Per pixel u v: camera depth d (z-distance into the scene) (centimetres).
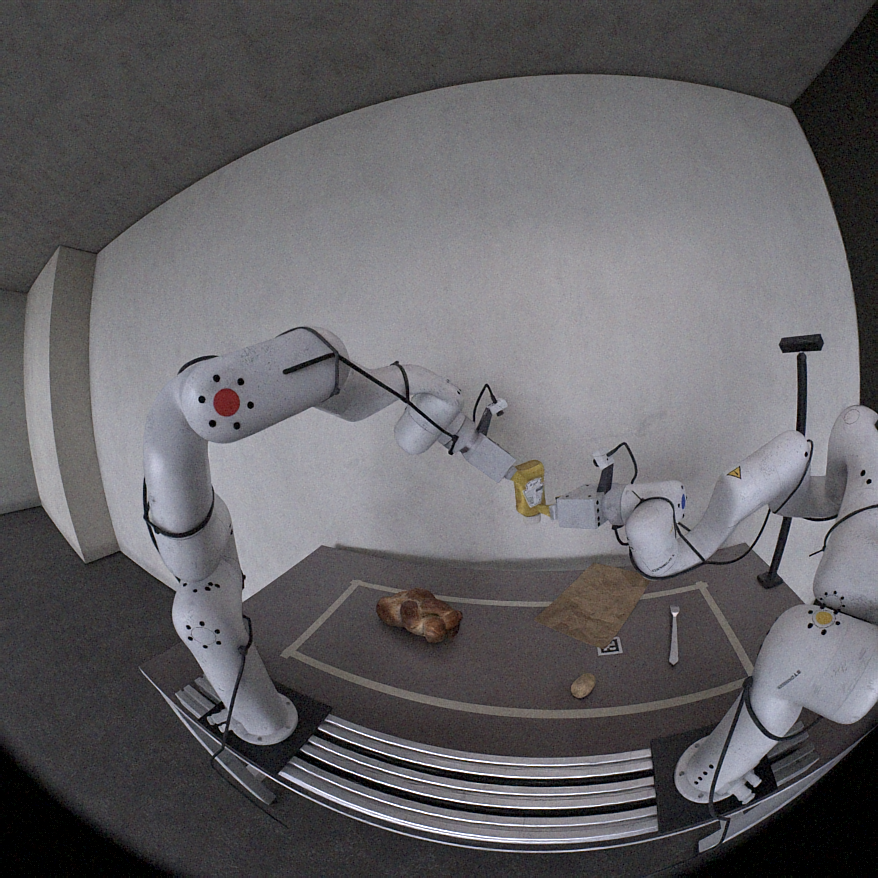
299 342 32.9
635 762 14.1
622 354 87.0
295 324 114.3
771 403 71.2
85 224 131.5
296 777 16.5
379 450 104.6
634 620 49.4
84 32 28.1
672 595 52.6
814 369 65.0
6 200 66.1
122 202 128.7
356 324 108.0
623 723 23.9
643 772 12.0
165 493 25.8
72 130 62.2
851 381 57.0
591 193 90.1
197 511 28.0
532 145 95.0
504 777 18.2
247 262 122.1
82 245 153.7
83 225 131.4
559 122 92.6
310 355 33.3
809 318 66.2
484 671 45.1
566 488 89.5
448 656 50.6
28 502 154.9
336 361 34.5
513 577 78.7
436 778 19.1
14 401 164.2
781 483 26.1
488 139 98.8
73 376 155.3
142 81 62.0
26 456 168.6
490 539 94.5
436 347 101.0
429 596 67.6
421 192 104.0
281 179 120.0
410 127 106.2
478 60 88.9
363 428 106.2
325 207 113.3
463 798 15.1
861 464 13.8
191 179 133.6
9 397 157.8
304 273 114.1
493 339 96.8
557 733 26.3
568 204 92.0
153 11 37.8
